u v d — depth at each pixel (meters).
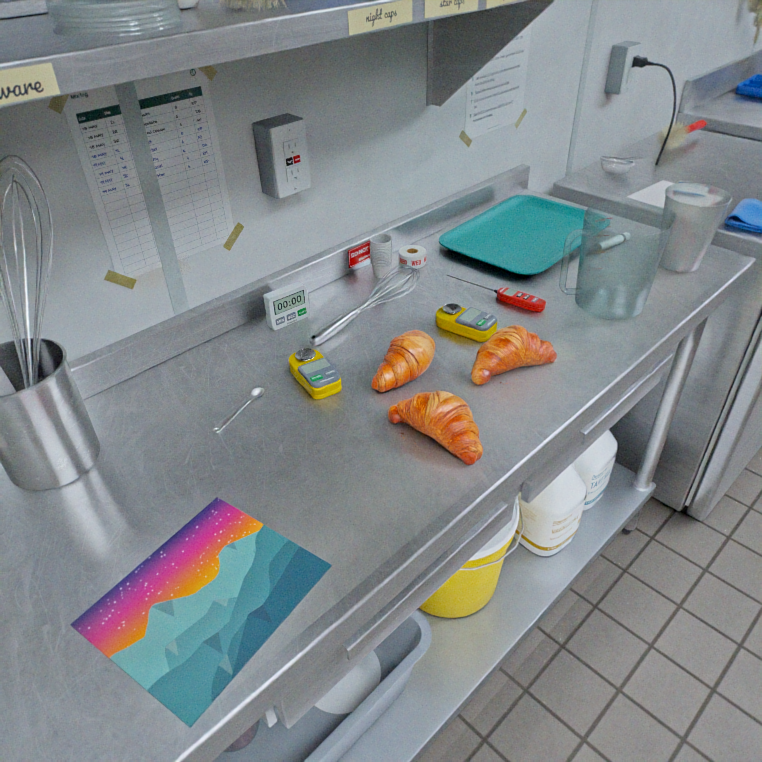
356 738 1.207
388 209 1.337
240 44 0.638
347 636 0.707
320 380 0.967
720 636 1.584
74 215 0.888
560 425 0.918
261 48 0.656
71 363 0.967
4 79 0.511
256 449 0.894
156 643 0.662
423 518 0.789
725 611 1.638
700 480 1.752
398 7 0.757
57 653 0.660
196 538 0.769
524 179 1.602
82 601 0.708
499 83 1.415
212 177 1.013
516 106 1.495
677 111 2.135
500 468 0.853
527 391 0.981
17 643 0.670
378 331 1.124
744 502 1.921
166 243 1.005
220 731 0.602
